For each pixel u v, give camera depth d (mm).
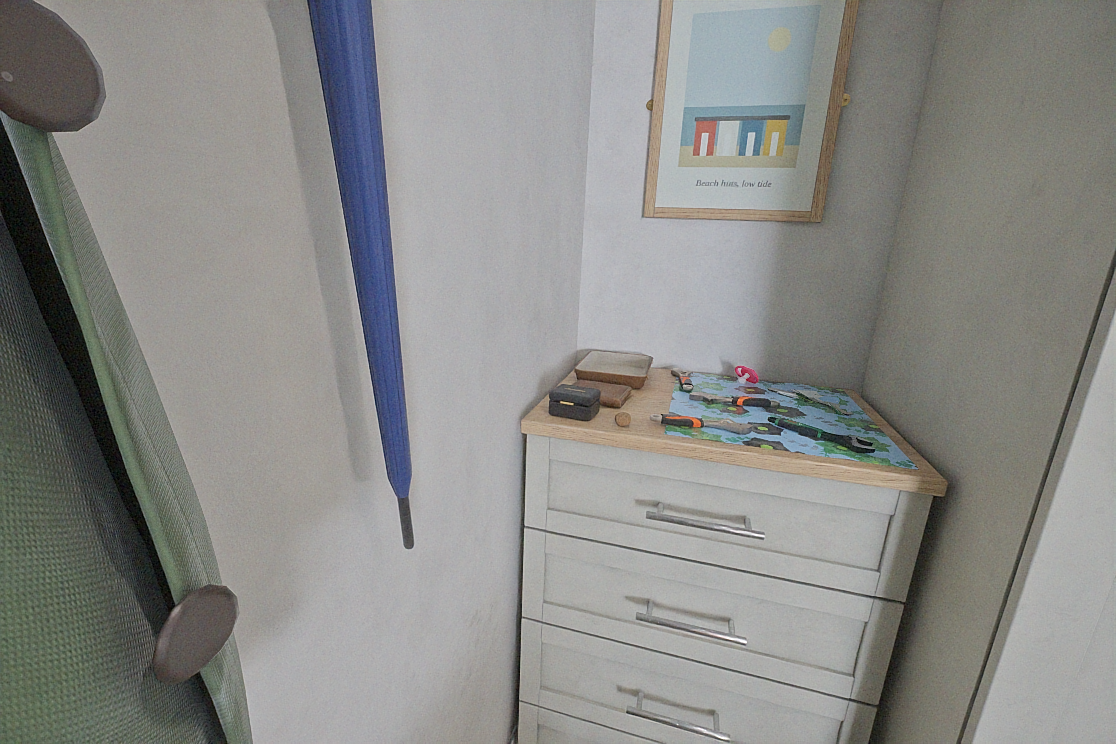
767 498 748
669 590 830
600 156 1123
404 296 488
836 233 1031
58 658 86
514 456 868
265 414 342
